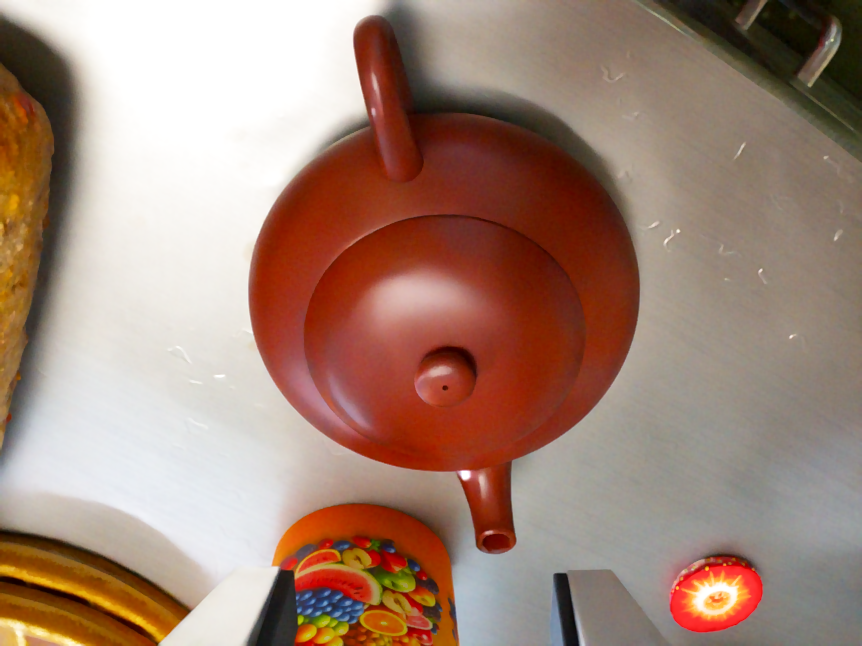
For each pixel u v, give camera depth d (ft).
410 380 0.868
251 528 1.184
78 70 0.913
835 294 1.019
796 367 1.063
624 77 0.912
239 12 0.887
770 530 1.178
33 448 1.134
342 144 0.880
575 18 0.886
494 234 0.836
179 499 1.165
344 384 0.883
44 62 0.908
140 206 0.983
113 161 0.960
